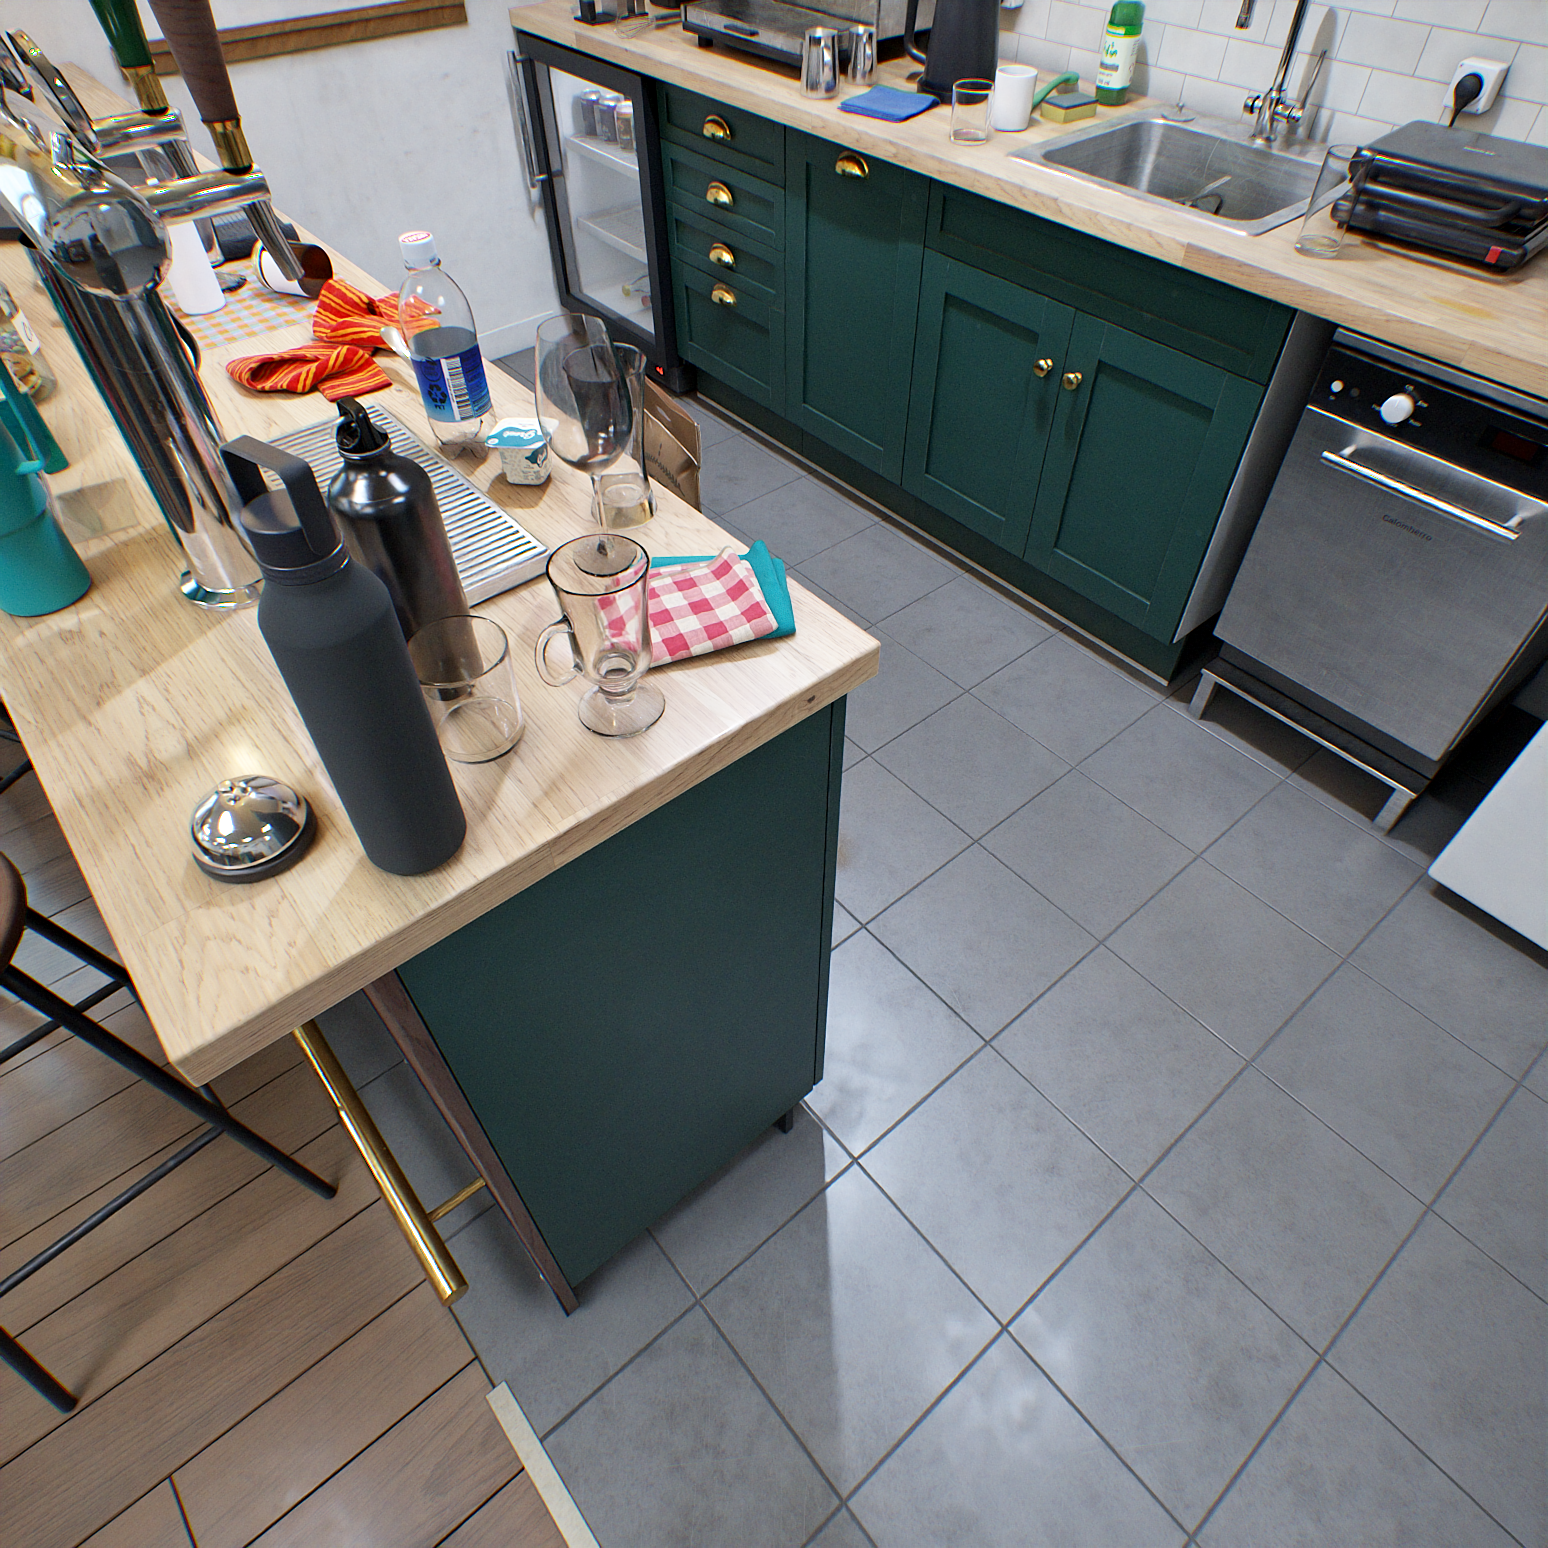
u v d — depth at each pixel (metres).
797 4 2.396
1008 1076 1.620
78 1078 1.621
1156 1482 1.257
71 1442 1.289
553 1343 1.363
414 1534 1.224
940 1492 1.251
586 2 2.584
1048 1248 1.443
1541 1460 1.271
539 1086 0.967
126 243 0.637
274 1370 1.342
